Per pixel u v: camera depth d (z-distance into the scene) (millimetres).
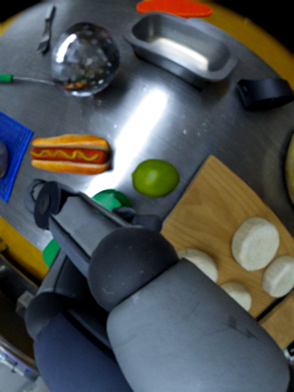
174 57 135
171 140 229
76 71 132
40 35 171
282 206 224
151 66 191
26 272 1580
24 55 193
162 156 239
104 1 125
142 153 243
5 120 247
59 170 236
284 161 199
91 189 273
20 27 150
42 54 193
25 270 1573
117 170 257
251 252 195
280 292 207
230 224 226
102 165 220
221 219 226
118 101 220
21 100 233
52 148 221
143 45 133
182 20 103
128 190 265
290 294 254
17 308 1318
